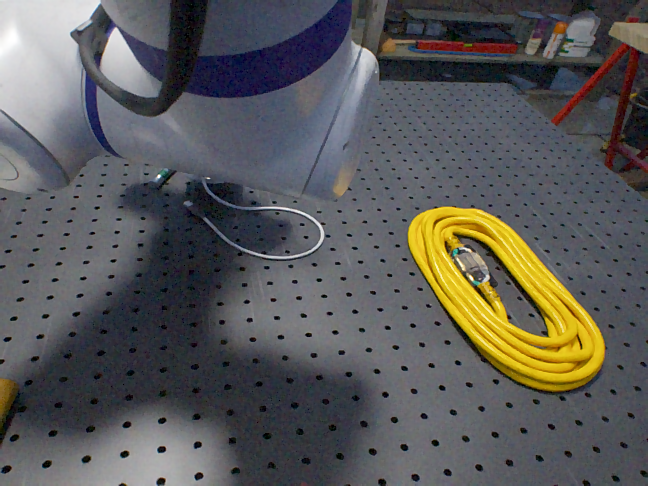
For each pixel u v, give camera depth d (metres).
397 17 4.029
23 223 0.543
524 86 3.086
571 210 0.669
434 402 0.418
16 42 0.262
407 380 0.433
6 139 0.256
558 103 2.925
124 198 0.595
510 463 0.387
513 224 0.631
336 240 0.572
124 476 0.348
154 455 0.361
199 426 0.382
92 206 0.578
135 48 0.194
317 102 0.229
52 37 0.263
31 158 0.268
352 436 0.387
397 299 0.508
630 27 1.605
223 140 0.242
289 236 0.570
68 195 0.589
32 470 0.345
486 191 0.686
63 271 0.494
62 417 0.377
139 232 0.550
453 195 0.670
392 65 3.150
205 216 0.583
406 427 0.398
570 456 0.395
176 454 0.363
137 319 0.456
